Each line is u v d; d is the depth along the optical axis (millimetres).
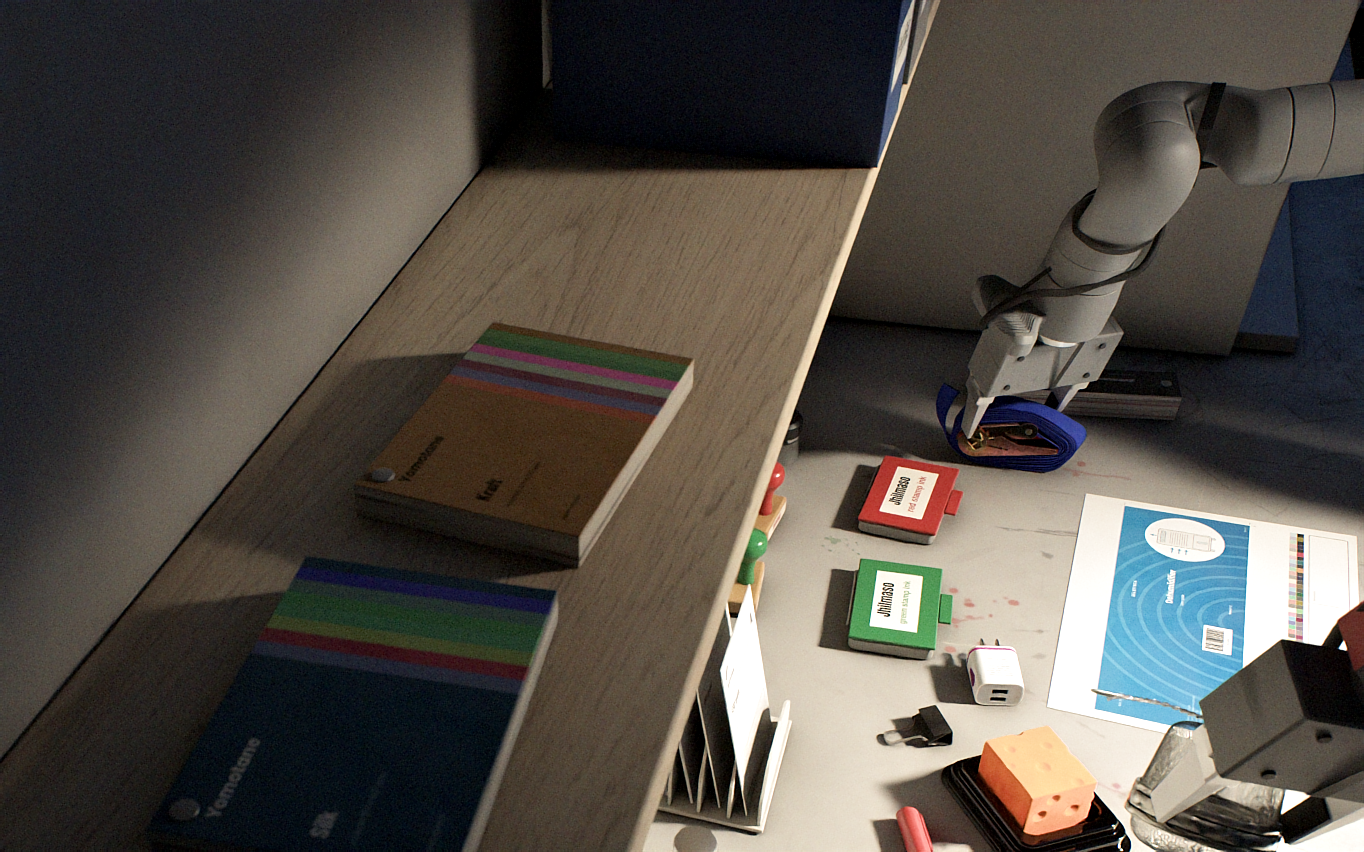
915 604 1310
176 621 579
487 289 776
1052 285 1309
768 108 862
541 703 534
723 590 583
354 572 572
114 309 543
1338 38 1407
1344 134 1166
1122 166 1188
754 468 642
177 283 581
